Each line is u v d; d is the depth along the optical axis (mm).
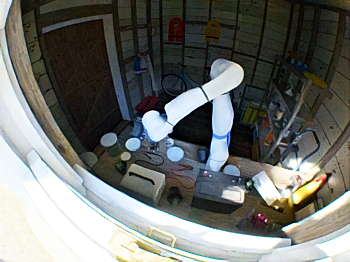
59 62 1153
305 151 1149
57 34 961
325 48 764
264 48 2193
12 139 150
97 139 2182
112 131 2485
